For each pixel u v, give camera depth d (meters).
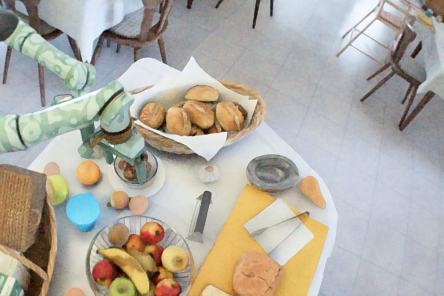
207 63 2.601
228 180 1.100
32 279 0.752
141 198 0.922
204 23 2.929
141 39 1.835
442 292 1.916
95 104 0.627
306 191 1.102
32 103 1.978
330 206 1.141
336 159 2.357
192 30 2.819
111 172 0.986
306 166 1.219
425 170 2.578
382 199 2.256
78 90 0.852
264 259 0.860
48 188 0.887
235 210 1.018
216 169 1.021
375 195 2.259
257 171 1.113
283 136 2.349
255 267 0.844
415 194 2.379
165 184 1.033
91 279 0.726
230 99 1.231
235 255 0.934
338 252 1.922
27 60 2.177
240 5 3.296
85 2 1.503
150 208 0.974
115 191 0.975
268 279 0.834
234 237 0.966
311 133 2.441
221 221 1.008
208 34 2.839
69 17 1.570
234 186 1.092
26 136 0.605
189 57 2.592
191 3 2.976
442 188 2.515
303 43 3.158
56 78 2.147
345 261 1.897
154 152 1.088
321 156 2.335
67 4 1.530
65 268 0.805
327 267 1.847
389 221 2.157
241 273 0.844
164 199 1.002
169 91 1.135
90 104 0.627
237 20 3.097
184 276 0.883
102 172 0.998
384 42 3.778
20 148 0.613
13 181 0.657
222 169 1.118
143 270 0.751
